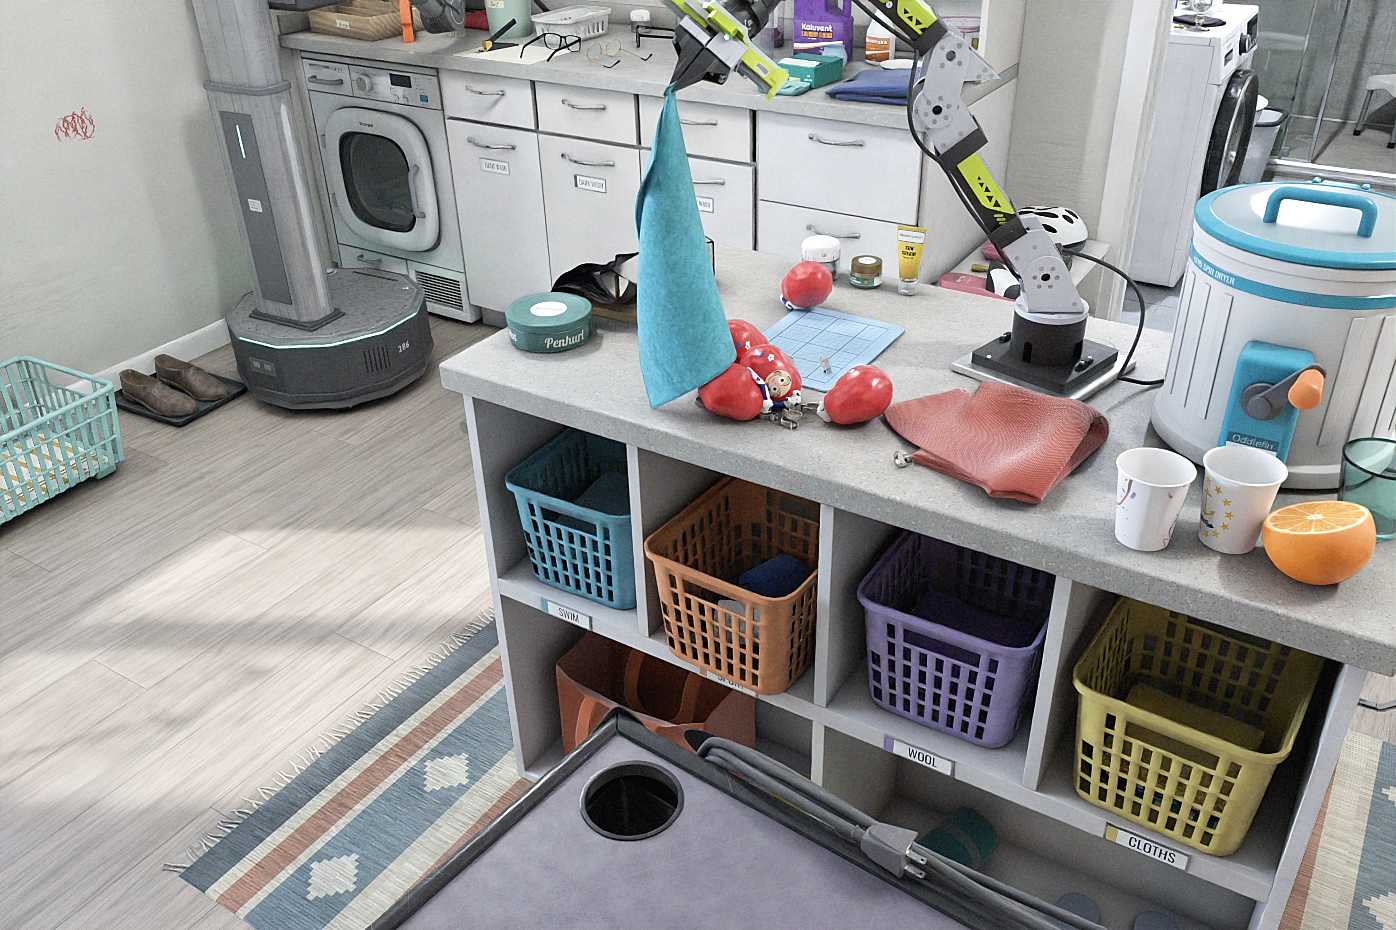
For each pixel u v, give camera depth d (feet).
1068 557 4.059
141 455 10.828
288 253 10.758
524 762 6.752
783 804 2.465
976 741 4.924
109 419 10.444
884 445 4.689
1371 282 3.890
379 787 7.186
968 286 9.713
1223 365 4.259
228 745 7.552
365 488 10.228
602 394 5.133
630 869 2.349
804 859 2.360
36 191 10.764
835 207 9.854
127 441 11.065
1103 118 10.344
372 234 13.078
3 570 9.299
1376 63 18.498
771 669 5.127
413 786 7.186
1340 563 3.659
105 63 10.998
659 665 6.913
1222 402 4.311
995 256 10.336
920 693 5.179
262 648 8.384
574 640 6.870
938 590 5.734
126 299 11.805
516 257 12.146
